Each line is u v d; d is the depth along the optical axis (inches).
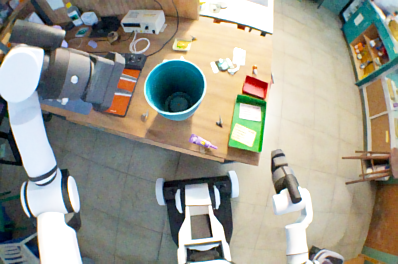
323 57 65.21
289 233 16.81
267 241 49.54
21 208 41.21
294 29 66.64
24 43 3.83
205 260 16.47
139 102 23.91
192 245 21.27
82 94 9.30
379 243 40.55
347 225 52.15
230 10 28.69
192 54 25.93
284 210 17.71
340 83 63.51
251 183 52.54
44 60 5.33
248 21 28.43
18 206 40.97
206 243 21.08
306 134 56.95
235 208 50.86
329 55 66.17
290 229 16.83
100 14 26.14
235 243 48.85
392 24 29.85
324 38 68.47
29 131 6.01
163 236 47.62
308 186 53.77
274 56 61.75
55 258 5.82
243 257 48.11
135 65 23.53
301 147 55.92
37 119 6.50
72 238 8.26
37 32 4.12
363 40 56.77
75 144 49.85
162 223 48.37
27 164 6.60
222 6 28.18
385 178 46.99
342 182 55.15
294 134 56.51
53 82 6.16
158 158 51.68
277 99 58.25
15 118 5.35
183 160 52.19
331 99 61.04
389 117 42.39
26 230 39.50
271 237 49.87
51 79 5.95
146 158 51.37
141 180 50.12
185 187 28.98
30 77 4.33
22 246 24.71
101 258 43.64
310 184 53.95
